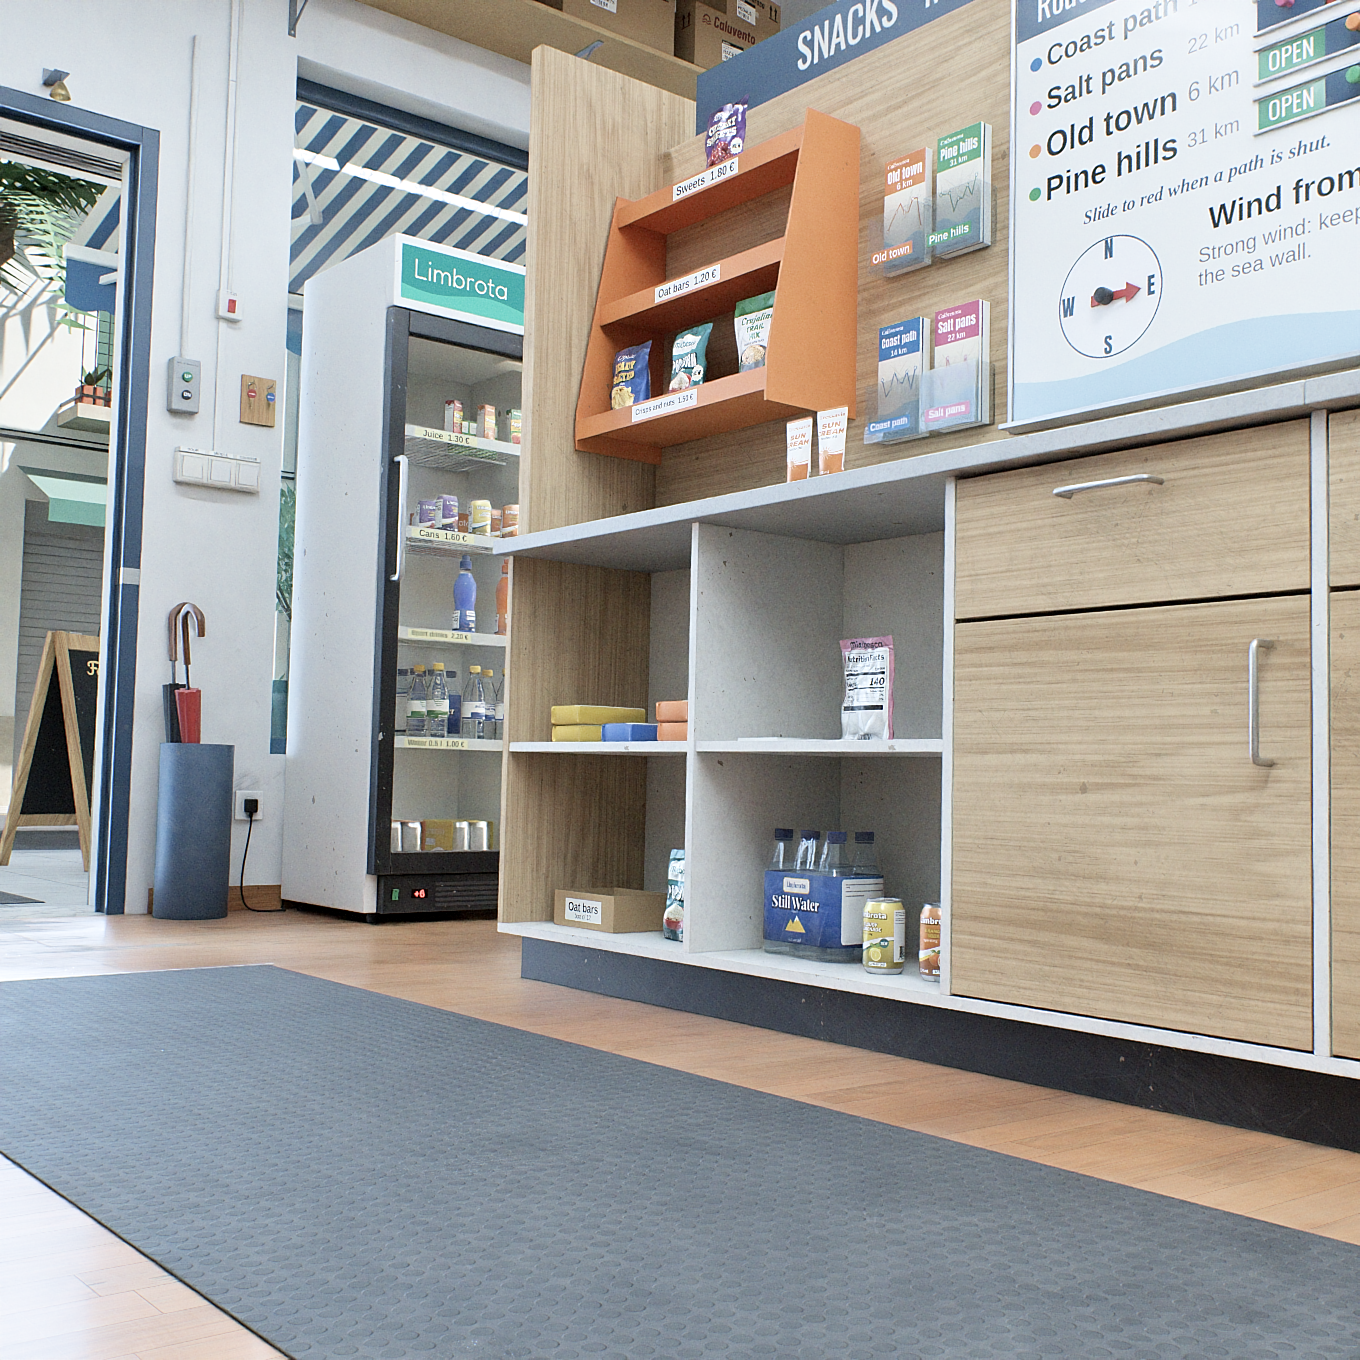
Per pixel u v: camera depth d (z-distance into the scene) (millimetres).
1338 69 2144
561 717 3075
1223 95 2290
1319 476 1784
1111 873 1972
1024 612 2106
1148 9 2403
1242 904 1828
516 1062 2153
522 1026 2484
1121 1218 1442
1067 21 2524
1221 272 2275
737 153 3055
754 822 2724
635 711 3114
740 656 2717
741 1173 1574
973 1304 1194
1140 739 1950
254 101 4537
